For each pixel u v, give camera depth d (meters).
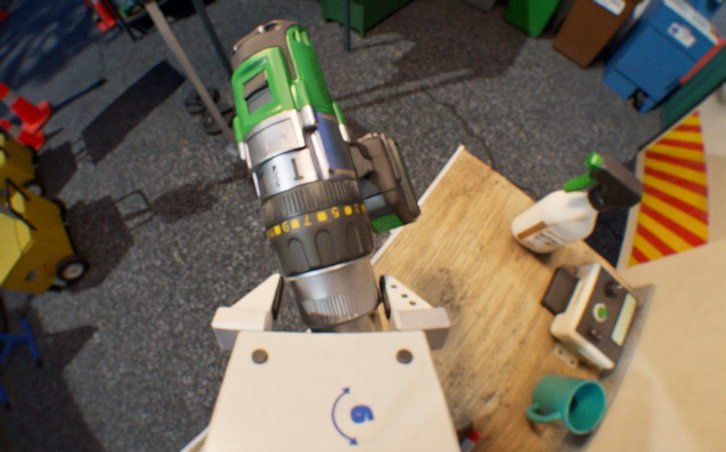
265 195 0.137
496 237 0.451
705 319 0.182
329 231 0.124
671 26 0.958
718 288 0.182
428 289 0.429
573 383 0.265
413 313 0.113
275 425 0.065
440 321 0.107
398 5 2.050
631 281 0.390
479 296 0.413
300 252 0.126
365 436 0.061
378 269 0.451
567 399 0.250
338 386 0.077
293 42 0.150
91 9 2.943
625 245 0.666
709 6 0.766
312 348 0.092
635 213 0.686
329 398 0.073
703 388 0.130
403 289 0.134
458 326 0.397
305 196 0.126
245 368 0.083
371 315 0.129
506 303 0.401
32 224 1.100
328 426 0.065
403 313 0.114
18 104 1.817
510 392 0.338
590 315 0.315
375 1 1.798
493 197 0.483
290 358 0.088
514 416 0.319
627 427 0.200
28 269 1.056
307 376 0.081
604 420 0.246
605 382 0.291
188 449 0.336
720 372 0.119
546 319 0.378
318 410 0.069
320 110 0.143
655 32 1.074
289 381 0.079
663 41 1.060
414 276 0.440
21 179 1.491
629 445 0.176
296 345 0.093
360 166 0.236
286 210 0.128
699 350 0.167
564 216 0.322
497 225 0.460
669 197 0.538
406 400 0.071
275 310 0.126
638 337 0.289
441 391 0.073
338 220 0.127
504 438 0.305
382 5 1.892
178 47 0.959
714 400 0.107
